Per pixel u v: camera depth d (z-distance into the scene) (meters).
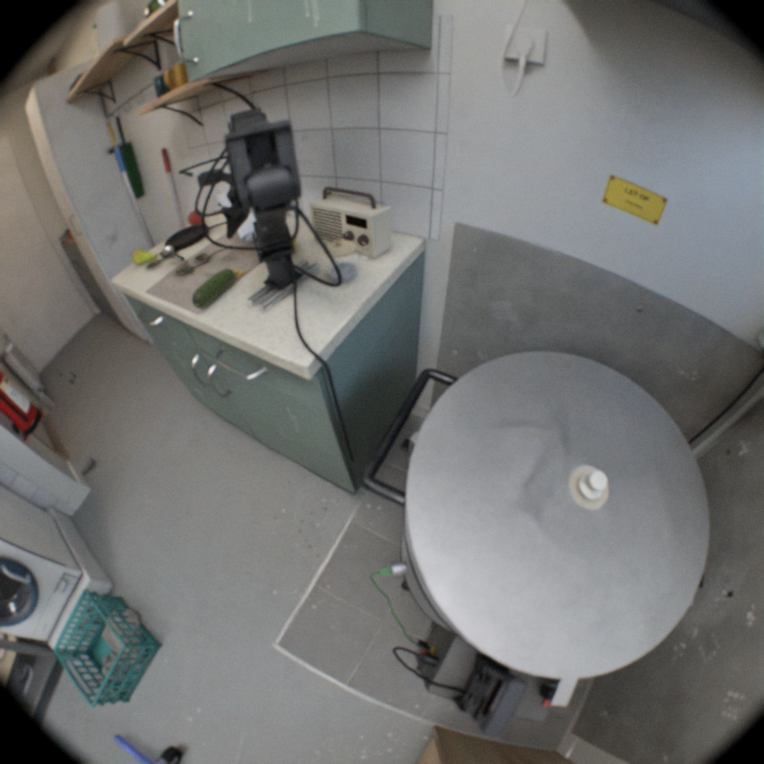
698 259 0.493
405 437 1.470
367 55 0.496
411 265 0.832
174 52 0.550
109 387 1.652
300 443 0.989
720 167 0.324
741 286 0.451
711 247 0.453
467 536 0.418
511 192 0.646
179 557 1.064
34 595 0.486
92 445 1.370
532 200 0.635
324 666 0.849
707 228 0.433
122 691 0.549
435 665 0.424
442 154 0.643
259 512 1.230
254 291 0.700
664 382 0.738
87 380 1.693
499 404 0.561
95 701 0.396
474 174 0.654
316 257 0.788
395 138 0.656
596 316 0.733
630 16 0.203
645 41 0.230
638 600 0.324
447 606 0.356
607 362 0.810
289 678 0.805
